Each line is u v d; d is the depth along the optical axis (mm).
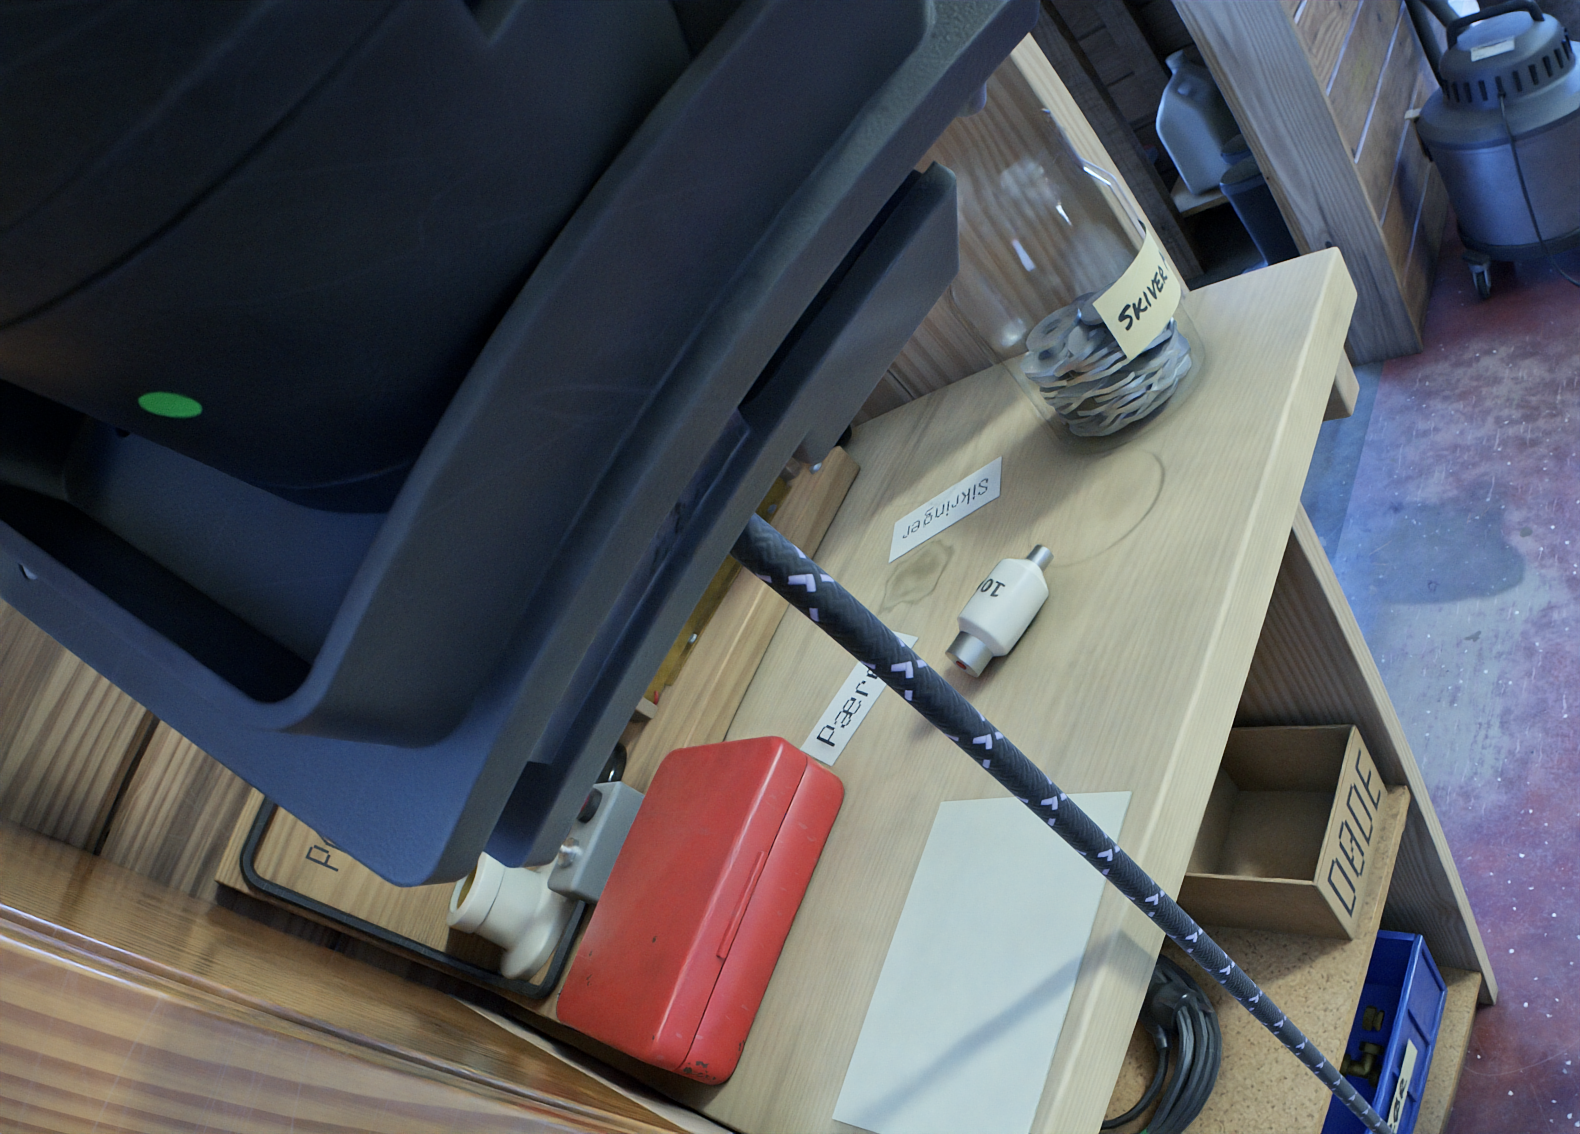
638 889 329
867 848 308
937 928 272
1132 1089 693
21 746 280
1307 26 938
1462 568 1193
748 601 410
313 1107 145
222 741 67
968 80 60
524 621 66
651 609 82
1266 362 270
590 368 54
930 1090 251
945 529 355
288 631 65
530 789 86
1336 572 1335
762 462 81
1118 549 282
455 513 52
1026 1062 234
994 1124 234
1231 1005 664
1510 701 1090
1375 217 1158
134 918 176
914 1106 253
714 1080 308
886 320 82
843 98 54
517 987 409
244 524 63
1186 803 246
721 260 58
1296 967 641
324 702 51
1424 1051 905
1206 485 267
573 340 50
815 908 316
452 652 61
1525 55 909
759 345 65
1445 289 1379
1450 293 1369
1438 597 1205
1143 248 245
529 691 69
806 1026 296
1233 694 256
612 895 343
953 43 56
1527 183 1063
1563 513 1112
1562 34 891
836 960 298
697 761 336
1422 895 799
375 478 57
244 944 234
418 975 442
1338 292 274
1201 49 974
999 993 248
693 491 77
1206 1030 646
